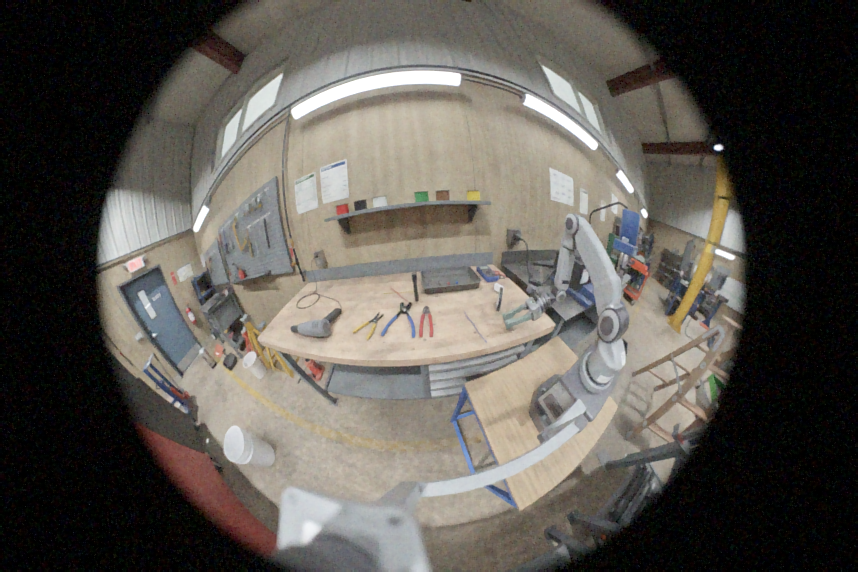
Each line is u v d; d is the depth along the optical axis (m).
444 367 0.515
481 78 0.403
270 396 0.652
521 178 0.828
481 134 0.693
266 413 0.448
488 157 0.773
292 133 0.521
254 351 0.951
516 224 0.983
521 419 0.249
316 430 0.558
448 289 0.780
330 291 0.896
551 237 1.032
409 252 1.041
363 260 1.044
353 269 1.034
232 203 0.598
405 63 0.337
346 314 0.675
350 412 0.813
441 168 0.813
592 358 0.151
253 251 0.860
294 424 0.516
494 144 0.724
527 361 0.447
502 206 0.926
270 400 0.610
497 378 0.421
